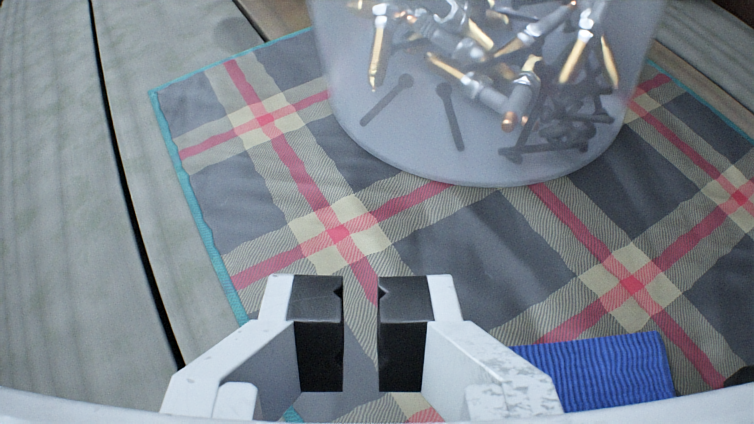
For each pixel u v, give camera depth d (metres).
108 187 0.254
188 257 0.224
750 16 0.355
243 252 0.224
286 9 0.357
